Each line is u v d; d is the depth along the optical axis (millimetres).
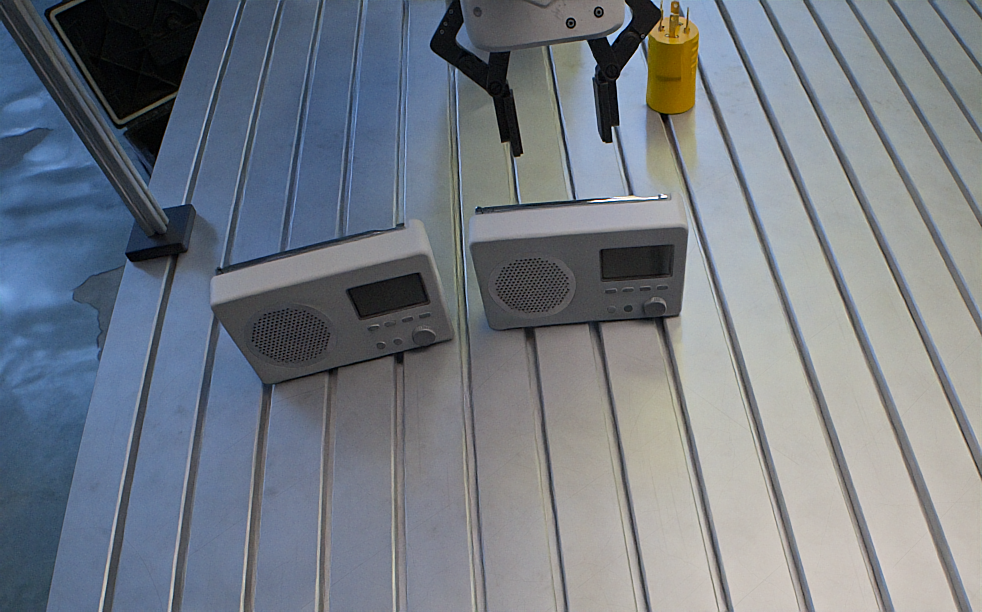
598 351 600
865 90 745
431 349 587
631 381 572
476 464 541
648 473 535
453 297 611
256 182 684
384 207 663
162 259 640
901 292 630
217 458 543
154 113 1717
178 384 575
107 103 1635
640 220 513
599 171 682
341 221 666
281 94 750
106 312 1730
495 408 561
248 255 638
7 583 1408
